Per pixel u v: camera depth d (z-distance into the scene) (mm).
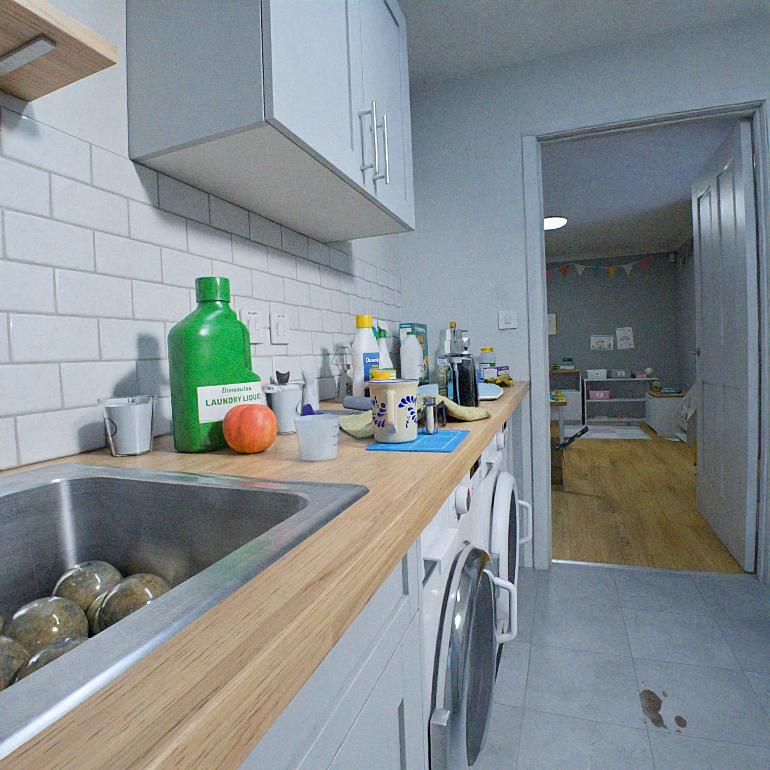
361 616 442
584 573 2131
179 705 185
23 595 522
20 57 569
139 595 466
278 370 1323
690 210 4530
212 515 532
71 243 751
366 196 1150
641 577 2054
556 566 2220
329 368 1617
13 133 660
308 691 346
